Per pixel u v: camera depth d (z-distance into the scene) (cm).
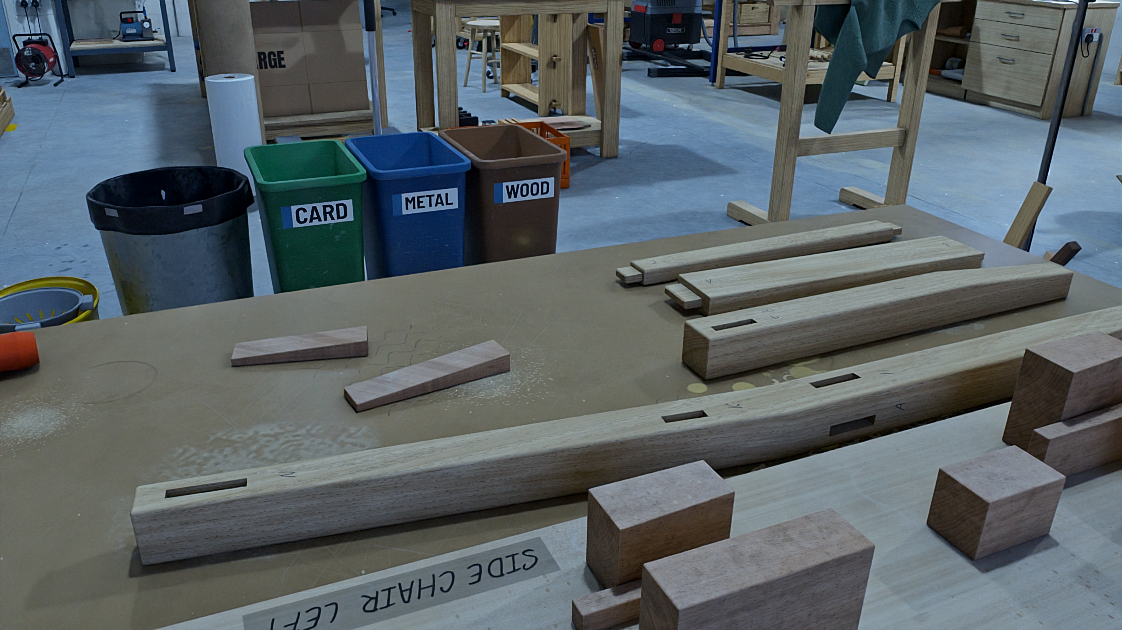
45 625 45.1
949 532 48.7
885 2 314.7
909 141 346.8
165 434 62.0
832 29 320.9
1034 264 86.4
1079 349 55.5
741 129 514.6
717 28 625.6
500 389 68.5
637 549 43.3
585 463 55.3
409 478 52.0
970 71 597.0
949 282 79.6
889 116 555.3
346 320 79.7
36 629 44.9
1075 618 43.5
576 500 55.6
